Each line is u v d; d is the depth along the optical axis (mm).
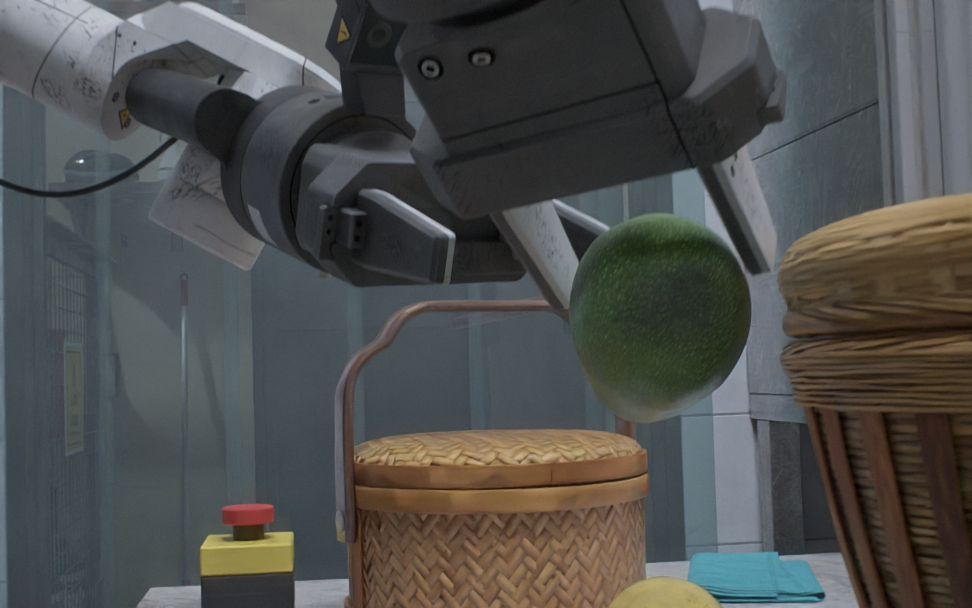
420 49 369
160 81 653
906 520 417
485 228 568
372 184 519
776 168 1789
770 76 376
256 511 928
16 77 698
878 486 424
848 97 1557
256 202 604
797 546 1846
